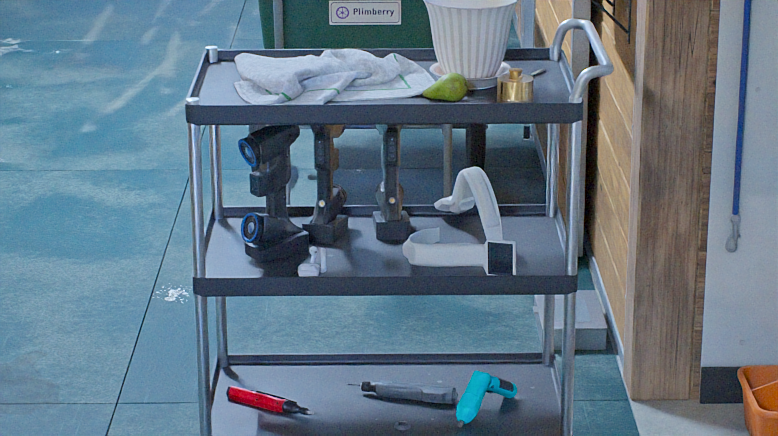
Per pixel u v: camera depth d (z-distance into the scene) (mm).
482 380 3871
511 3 3659
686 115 4111
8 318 4841
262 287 3644
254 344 4668
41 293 5011
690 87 4090
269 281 3640
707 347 4286
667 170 4152
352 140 6379
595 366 4529
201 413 3733
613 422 4227
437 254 3704
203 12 8301
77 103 6849
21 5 8453
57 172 6044
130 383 4443
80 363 4559
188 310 4889
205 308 3664
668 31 4049
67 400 4352
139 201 5756
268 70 3692
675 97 4097
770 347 4287
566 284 3646
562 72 3836
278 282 3640
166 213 5645
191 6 8420
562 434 3756
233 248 3861
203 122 3535
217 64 3911
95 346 4660
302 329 4761
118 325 4792
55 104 6837
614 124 4702
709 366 4301
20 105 6825
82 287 5052
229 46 7686
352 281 3641
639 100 4149
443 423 3871
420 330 4752
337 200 3934
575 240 3620
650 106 4104
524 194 5807
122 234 5464
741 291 4242
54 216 5622
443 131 5920
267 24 5222
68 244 5383
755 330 4273
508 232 3950
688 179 4159
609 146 4798
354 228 3979
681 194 4170
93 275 5140
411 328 4765
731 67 4072
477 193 3824
